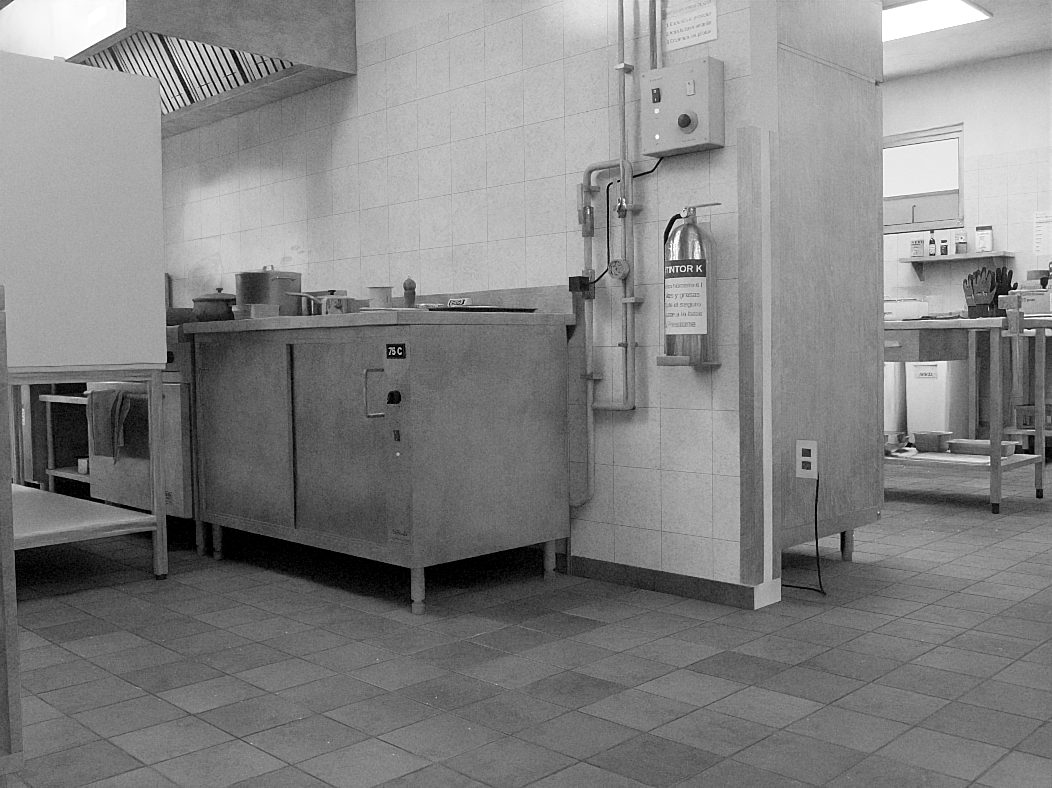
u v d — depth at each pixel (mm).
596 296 3502
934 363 6820
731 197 3108
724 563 3178
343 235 4513
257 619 3082
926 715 2197
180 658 2696
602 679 2487
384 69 4267
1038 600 3142
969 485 5656
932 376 6834
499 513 3298
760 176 3086
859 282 3651
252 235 5048
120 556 4055
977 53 6932
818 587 3374
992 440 4713
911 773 1902
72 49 4021
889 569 3618
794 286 3334
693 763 1973
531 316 3386
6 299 3216
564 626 2960
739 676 2486
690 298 3045
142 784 1906
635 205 3317
